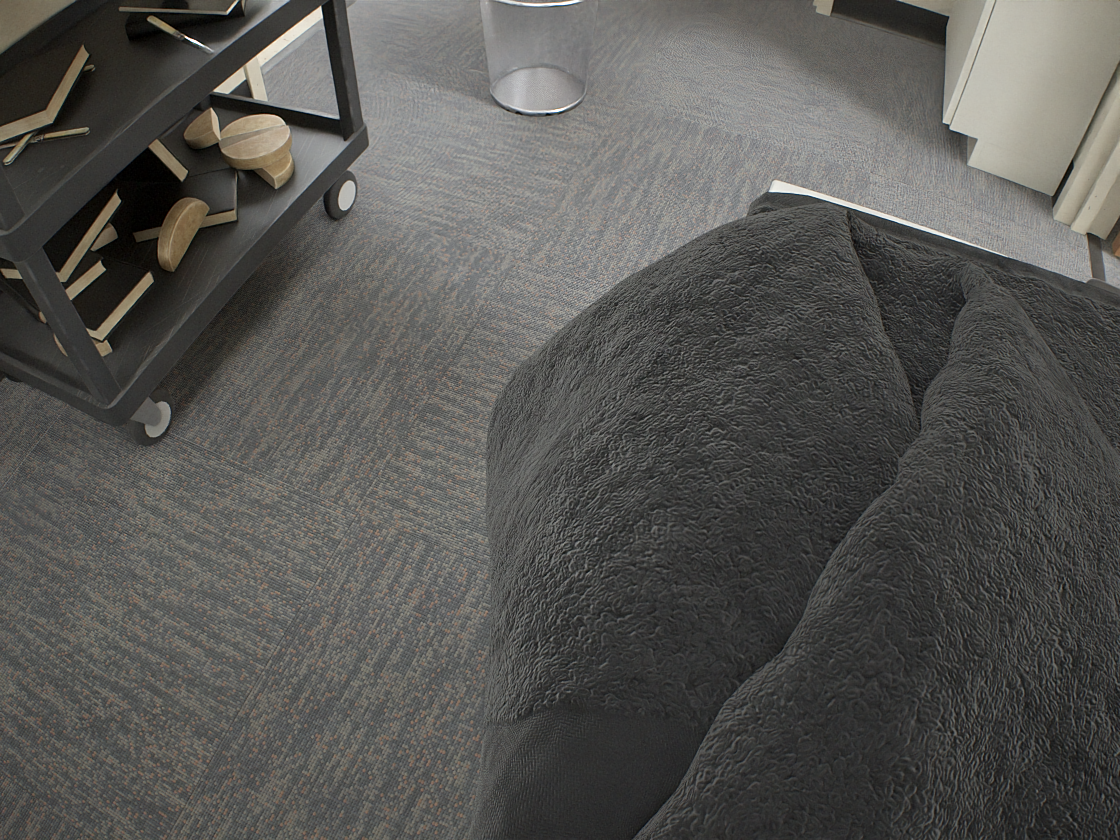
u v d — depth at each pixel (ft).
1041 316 0.747
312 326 4.752
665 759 0.451
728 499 0.524
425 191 5.512
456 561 3.866
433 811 3.164
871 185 5.692
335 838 3.075
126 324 4.052
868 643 0.408
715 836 0.374
